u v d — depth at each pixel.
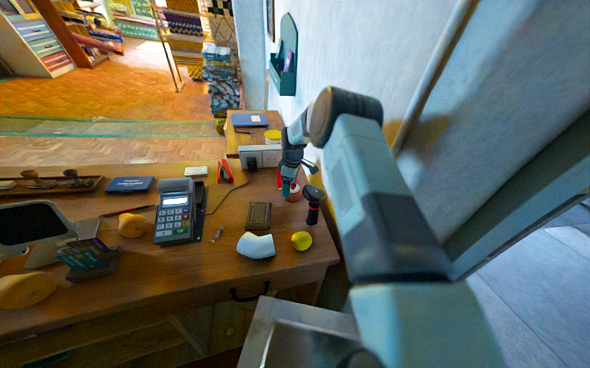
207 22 6.703
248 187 0.889
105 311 0.544
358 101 0.318
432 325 0.162
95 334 0.730
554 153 0.426
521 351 1.393
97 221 0.698
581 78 0.342
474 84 0.311
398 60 0.439
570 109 0.381
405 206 0.228
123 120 3.037
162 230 0.605
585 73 0.338
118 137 2.718
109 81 3.986
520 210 0.490
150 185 0.841
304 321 0.554
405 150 0.438
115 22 6.290
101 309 0.535
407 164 0.436
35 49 3.575
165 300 0.631
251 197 0.846
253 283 0.700
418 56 0.392
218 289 0.668
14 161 2.232
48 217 0.560
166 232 0.600
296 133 0.543
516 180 0.478
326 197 0.937
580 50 0.310
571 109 0.382
